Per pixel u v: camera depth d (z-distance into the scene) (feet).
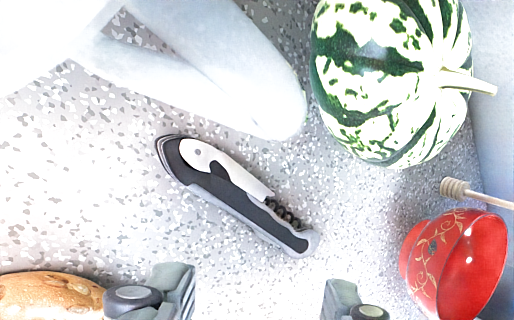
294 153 1.012
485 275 1.596
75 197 0.753
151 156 0.806
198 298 0.985
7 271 0.734
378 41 0.762
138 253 0.856
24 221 0.722
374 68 0.778
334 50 0.787
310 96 0.985
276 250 1.085
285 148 0.990
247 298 1.081
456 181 1.446
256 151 0.944
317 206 1.123
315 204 1.115
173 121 0.809
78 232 0.775
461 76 0.853
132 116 0.764
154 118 0.787
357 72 0.782
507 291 2.214
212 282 0.994
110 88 0.730
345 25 0.763
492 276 1.581
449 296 1.609
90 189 0.763
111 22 0.703
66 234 0.765
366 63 0.776
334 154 1.096
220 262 0.988
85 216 0.773
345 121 0.855
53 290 0.717
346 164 1.136
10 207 0.705
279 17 0.873
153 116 0.785
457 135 1.427
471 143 1.501
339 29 0.769
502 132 1.416
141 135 0.783
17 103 0.667
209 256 0.963
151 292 0.439
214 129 0.864
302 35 0.919
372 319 0.491
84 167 0.745
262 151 0.953
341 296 0.534
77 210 0.762
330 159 1.093
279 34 0.885
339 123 0.867
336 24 0.770
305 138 1.018
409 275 1.354
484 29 1.188
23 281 0.702
